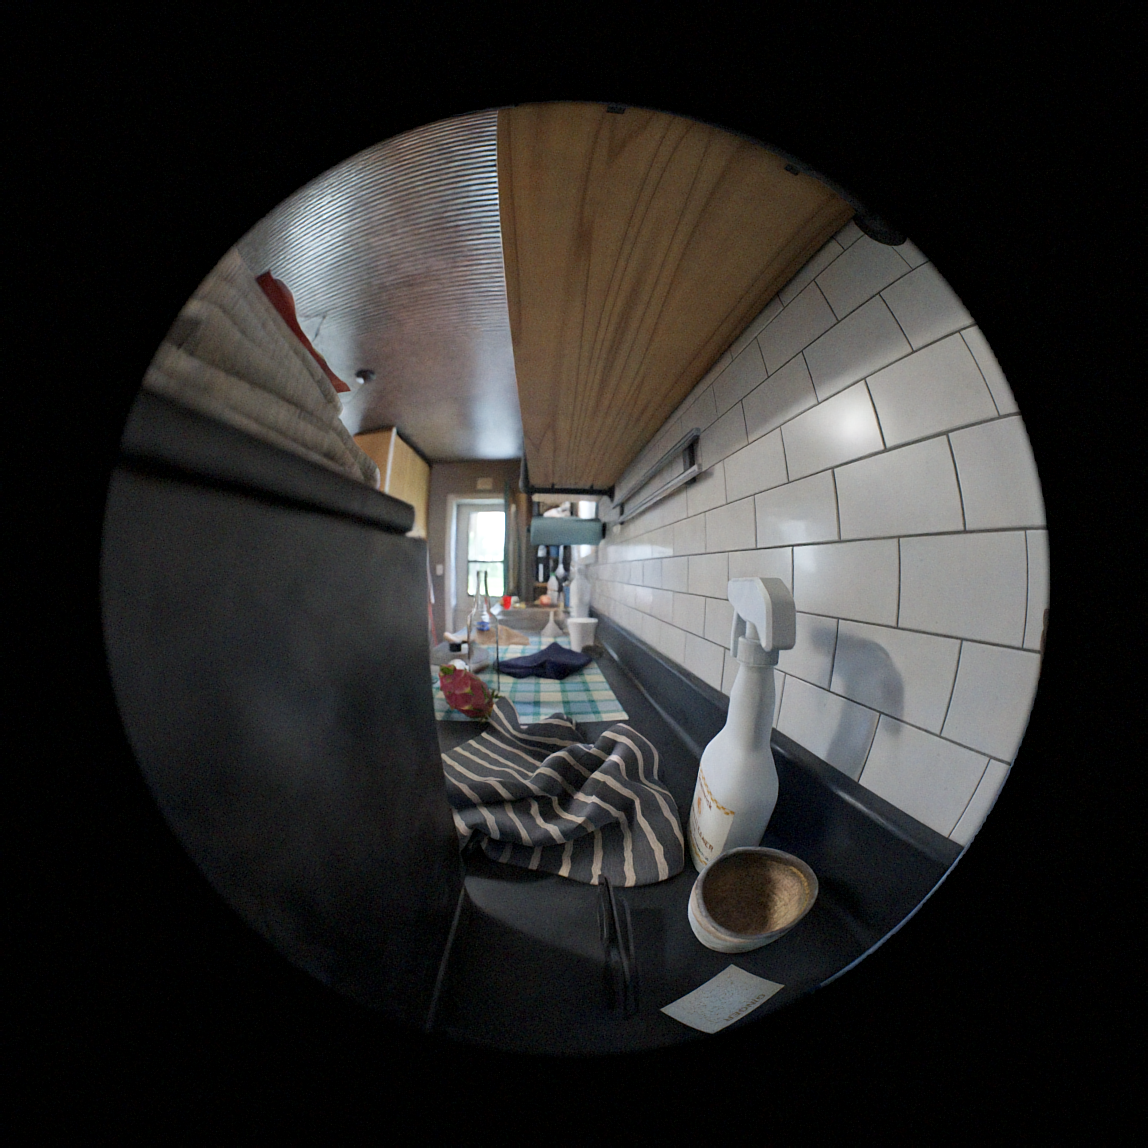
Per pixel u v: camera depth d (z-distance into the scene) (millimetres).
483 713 498
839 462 192
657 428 609
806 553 245
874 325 103
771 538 298
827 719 199
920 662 114
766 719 186
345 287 756
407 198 376
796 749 219
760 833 161
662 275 215
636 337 329
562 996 62
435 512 3585
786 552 274
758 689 192
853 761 156
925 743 91
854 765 153
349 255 566
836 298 126
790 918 78
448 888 115
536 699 612
